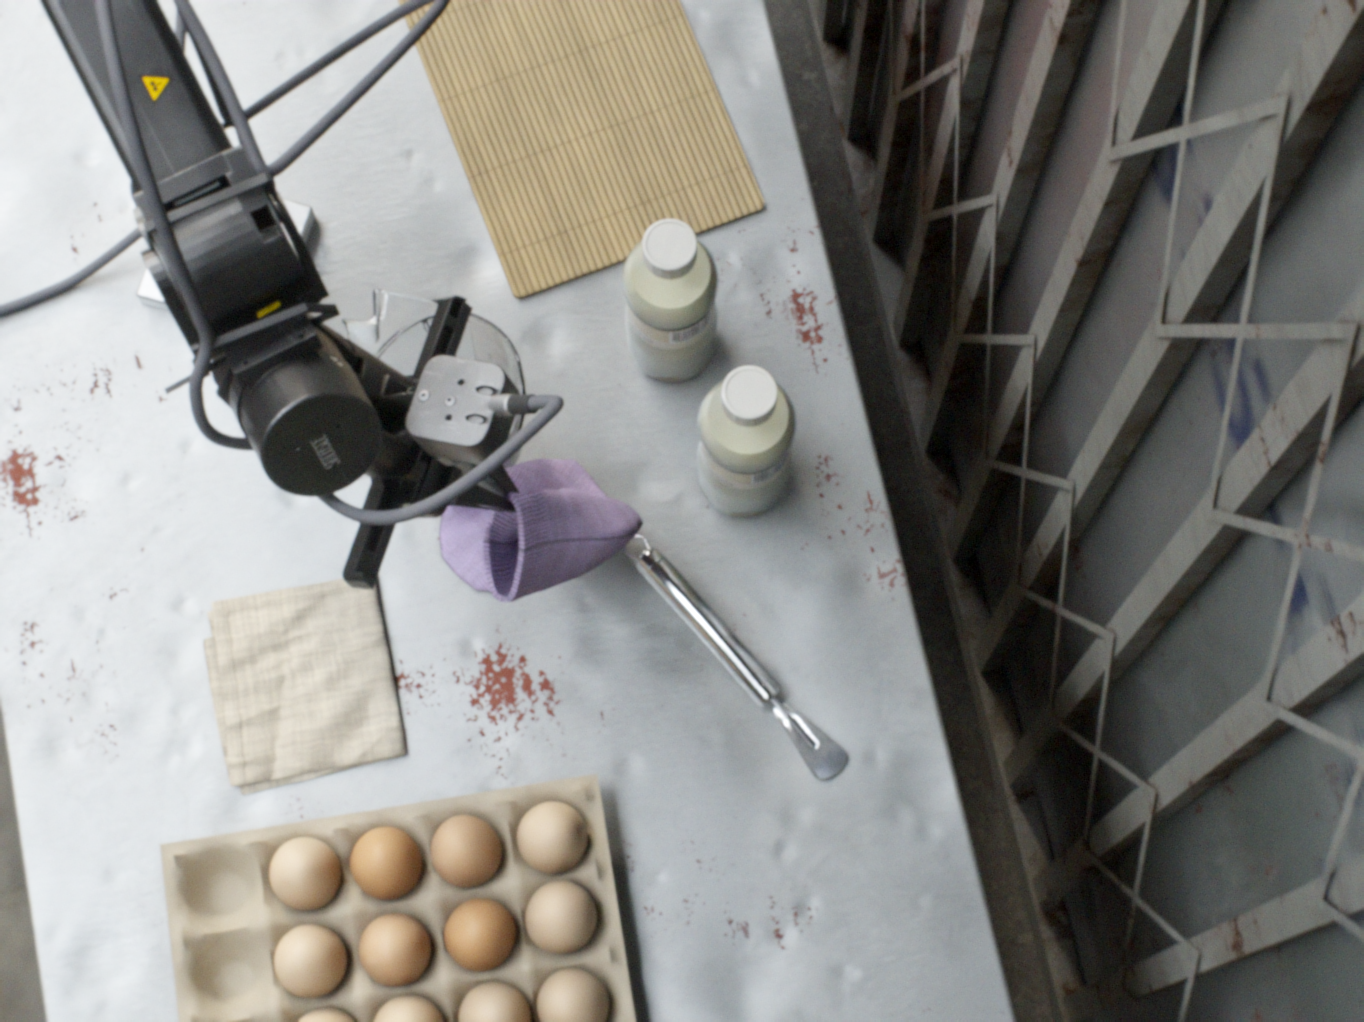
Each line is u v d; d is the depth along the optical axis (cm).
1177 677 159.8
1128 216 147.8
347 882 147.3
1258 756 144.0
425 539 154.9
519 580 140.7
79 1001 147.6
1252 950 145.0
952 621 243.4
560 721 151.9
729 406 138.8
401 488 133.9
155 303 157.8
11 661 152.9
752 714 152.0
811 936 148.6
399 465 132.9
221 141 122.2
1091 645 172.6
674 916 148.9
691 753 151.4
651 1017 147.3
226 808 150.6
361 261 159.6
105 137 161.9
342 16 164.1
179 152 121.9
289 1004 144.9
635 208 160.1
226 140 122.5
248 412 123.3
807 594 153.9
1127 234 148.9
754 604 153.8
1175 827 169.5
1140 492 159.3
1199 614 150.8
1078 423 173.3
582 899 144.3
